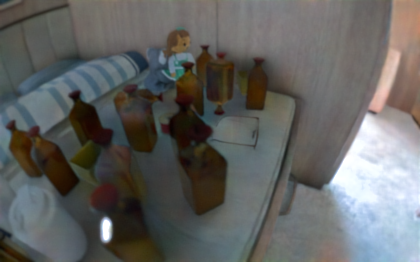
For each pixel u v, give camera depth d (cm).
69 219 26.1
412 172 106.4
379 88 158.9
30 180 41.9
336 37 60.7
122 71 89.6
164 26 95.5
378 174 112.2
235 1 72.1
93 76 77.8
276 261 76.9
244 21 76.2
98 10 108.0
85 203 38.4
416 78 155.3
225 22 80.4
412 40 133.8
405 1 110.8
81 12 116.2
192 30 90.2
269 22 71.4
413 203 83.3
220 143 55.4
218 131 60.0
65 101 65.5
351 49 59.9
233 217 36.9
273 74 84.8
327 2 54.2
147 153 52.5
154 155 51.9
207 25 85.1
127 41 113.6
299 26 66.3
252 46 81.7
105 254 29.3
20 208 19.2
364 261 65.5
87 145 42.6
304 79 78.6
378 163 121.2
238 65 90.7
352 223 86.0
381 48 55.1
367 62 58.7
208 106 72.4
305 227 89.9
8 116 47.4
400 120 175.0
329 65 69.0
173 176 46.0
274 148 53.4
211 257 30.3
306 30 65.8
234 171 46.9
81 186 42.3
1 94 88.3
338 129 82.5
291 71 79.7
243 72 78.9
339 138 84.6
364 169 118.2
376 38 50.9
